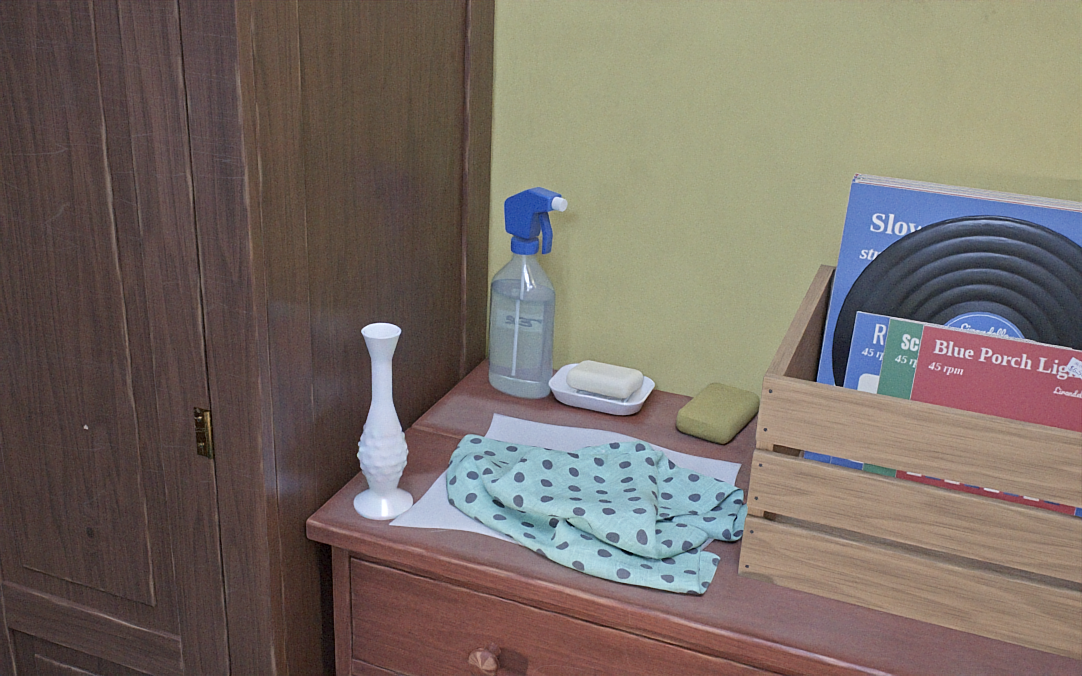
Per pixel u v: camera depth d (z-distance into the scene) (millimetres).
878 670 967
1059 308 1165
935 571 1010
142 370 1082
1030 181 1228
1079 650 986
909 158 1266
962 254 1191
